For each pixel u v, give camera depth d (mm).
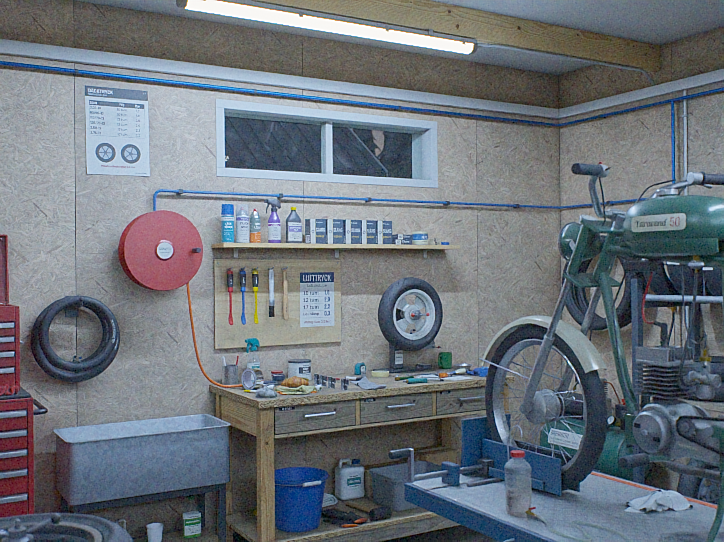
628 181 4926
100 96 3910
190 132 4137
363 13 3704
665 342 2278
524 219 5265
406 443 4788
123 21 3970
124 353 3960
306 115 4467
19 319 3359
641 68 4673
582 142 5248
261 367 4325
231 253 4244
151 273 3844
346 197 4555
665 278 4137
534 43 4227
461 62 5016
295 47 4441
